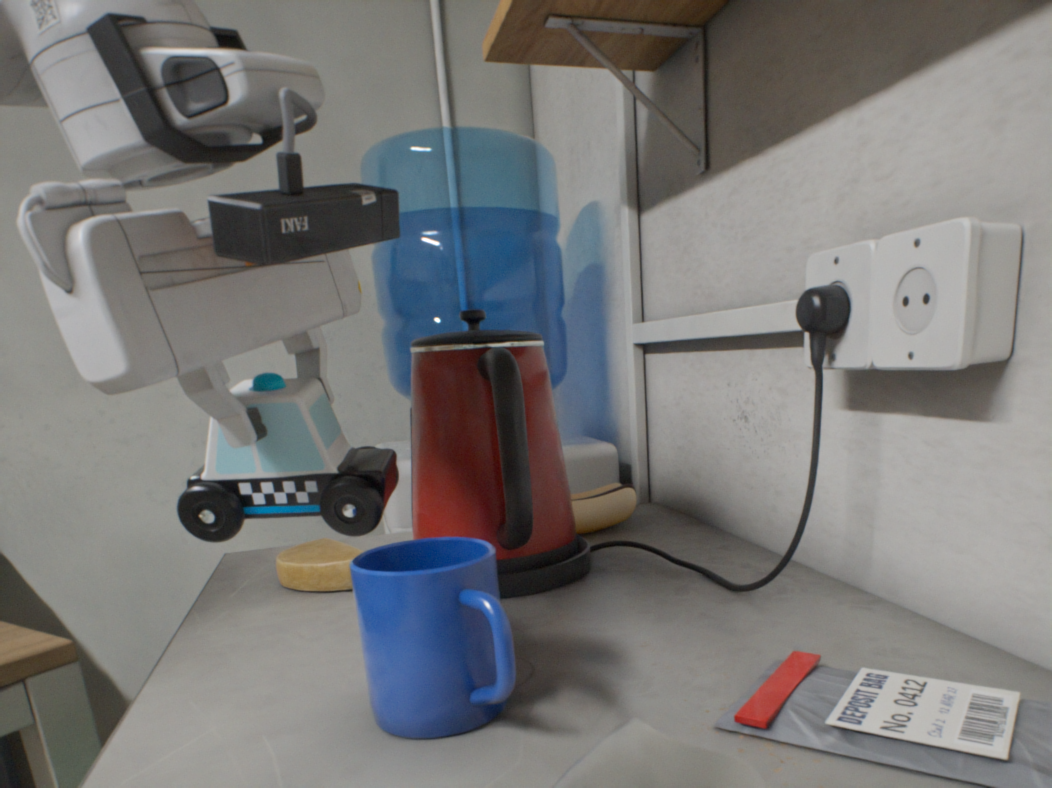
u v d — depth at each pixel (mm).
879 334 520
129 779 405
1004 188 463
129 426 1316
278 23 1244
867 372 607
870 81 559
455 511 667
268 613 670
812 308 544
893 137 545
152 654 1416
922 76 512
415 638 411
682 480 981
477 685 431
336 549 758
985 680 464
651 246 973
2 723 519
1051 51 422
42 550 1320
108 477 1325
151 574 1383
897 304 501
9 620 1330
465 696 427
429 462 671
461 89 1351
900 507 591
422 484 683
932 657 502
